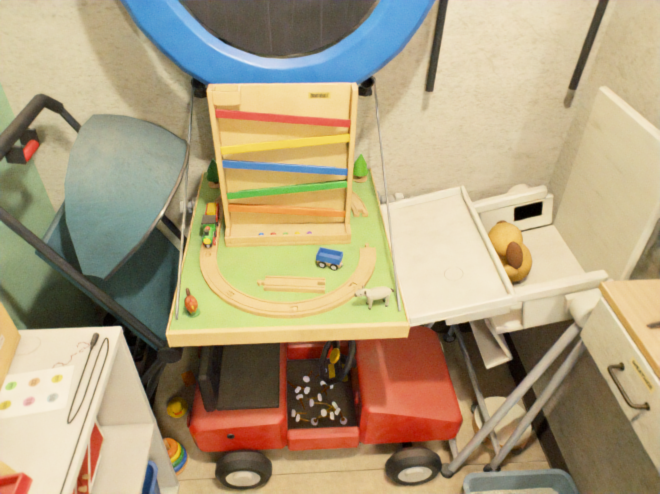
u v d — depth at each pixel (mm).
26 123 1161
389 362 1657
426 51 1368
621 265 1253
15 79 1351
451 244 1402
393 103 1461
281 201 1304
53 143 1478
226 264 1249
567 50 1392
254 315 1124
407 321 1114
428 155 1582
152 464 1447
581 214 1420
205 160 1545
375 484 1661
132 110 1426
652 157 1115
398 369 1646
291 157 1221
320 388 1782
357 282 1191
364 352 1665
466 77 1423
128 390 1248
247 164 1192
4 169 1358
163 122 1455
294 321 1112
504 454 1589
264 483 1657
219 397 1550
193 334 1081
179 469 1664
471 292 1260
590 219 1376
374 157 1574
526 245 1553
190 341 1095
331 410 1705
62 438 920
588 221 1387
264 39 1110
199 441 1552
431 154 1580
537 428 1804
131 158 1100
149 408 1320
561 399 1639
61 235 1177
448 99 1463
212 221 1277
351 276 1206
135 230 1078
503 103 1482
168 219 1564
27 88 1369
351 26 1104
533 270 1474
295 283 1185
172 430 1793
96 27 1279
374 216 1408
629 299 1042
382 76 1406
